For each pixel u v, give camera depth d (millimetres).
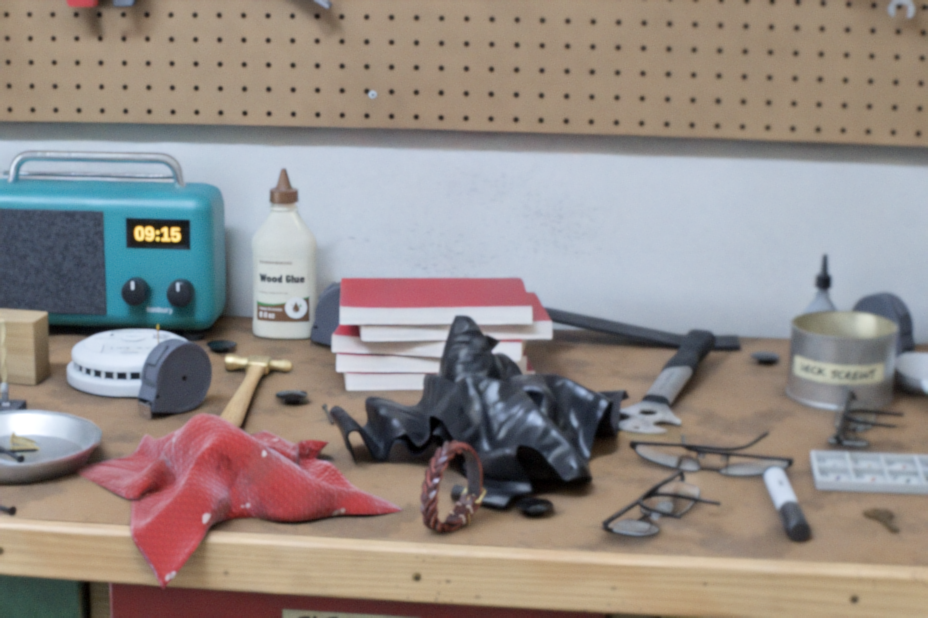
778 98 1998
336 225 2147
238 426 1793
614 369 1980
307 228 2079
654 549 1521
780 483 1605
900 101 1974
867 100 1981
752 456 1666
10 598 1645
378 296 1943
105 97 2136
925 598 1462
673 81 2015
